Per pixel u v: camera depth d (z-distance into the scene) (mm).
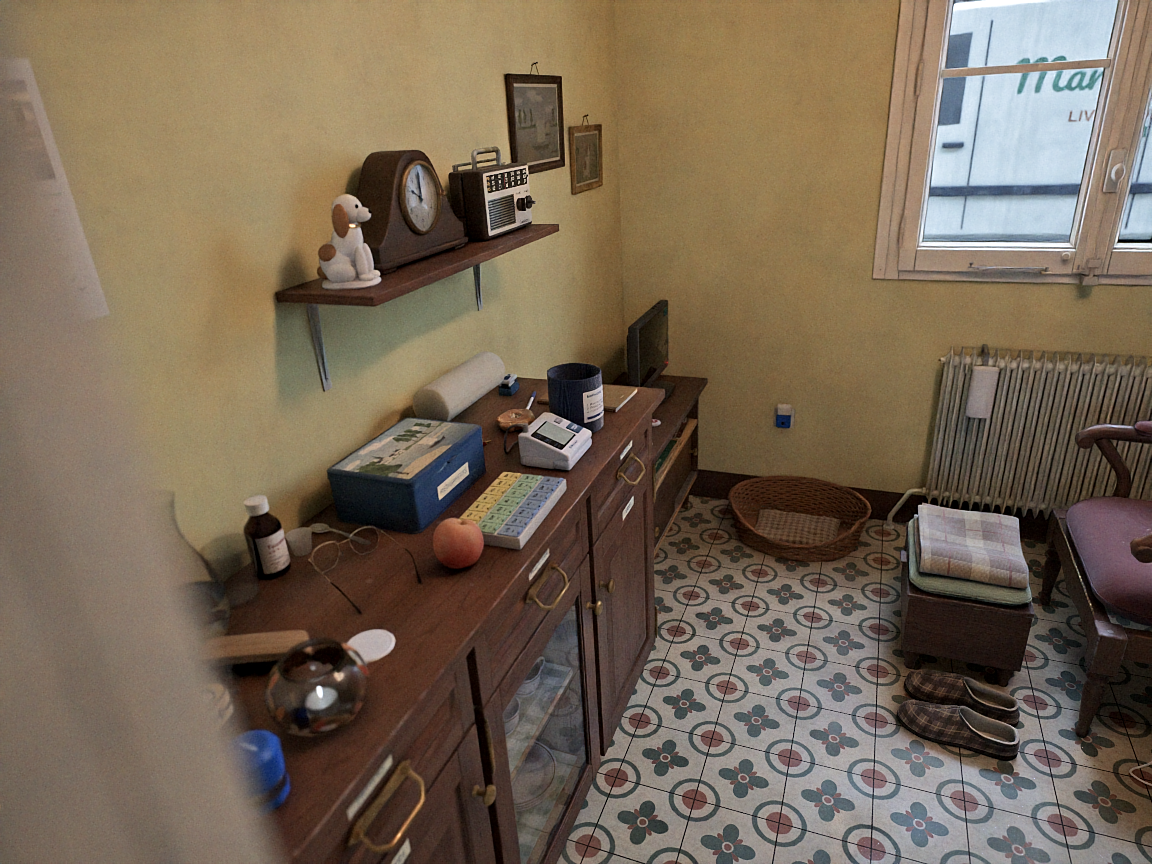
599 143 2516
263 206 1203
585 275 2554
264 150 1193
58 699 106
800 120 2480
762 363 2853
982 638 2026
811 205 2570
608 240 2733
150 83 1000
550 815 1642
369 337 1491
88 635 109
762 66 2459
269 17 1176
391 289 1214
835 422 2840
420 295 1642
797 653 2250
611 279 2807
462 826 1130
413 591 1137
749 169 2598
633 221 2820
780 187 2584
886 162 2422
